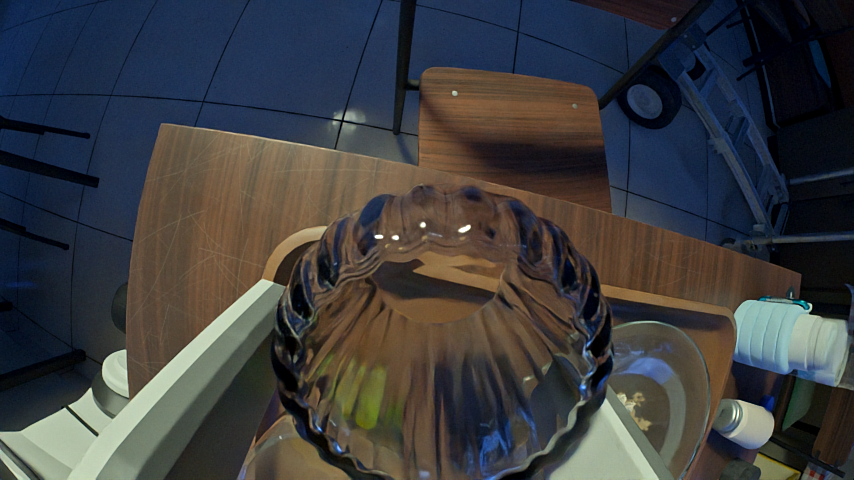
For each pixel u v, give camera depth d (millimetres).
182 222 186
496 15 1059
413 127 981
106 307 756
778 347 194
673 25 369
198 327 184
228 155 195
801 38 901
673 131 1172
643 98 1003
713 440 257
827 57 972
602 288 211
